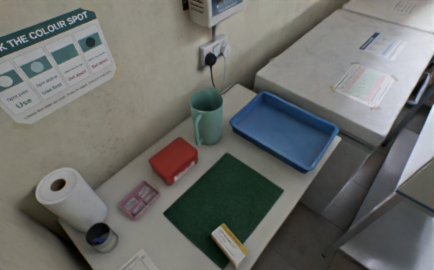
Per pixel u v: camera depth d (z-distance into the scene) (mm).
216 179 936
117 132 886
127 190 913
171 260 758
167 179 880
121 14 674
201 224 825
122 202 864
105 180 965
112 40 692
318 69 1291
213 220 834
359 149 1113
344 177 1278
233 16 1057
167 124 1092
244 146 1042
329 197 1456
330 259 1489
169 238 801
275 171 962
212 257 759
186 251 775
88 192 735
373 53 1386
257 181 929
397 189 840
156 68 874
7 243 502
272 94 1167
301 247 1535
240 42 1204
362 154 1118
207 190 907
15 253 498
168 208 863
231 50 1180
